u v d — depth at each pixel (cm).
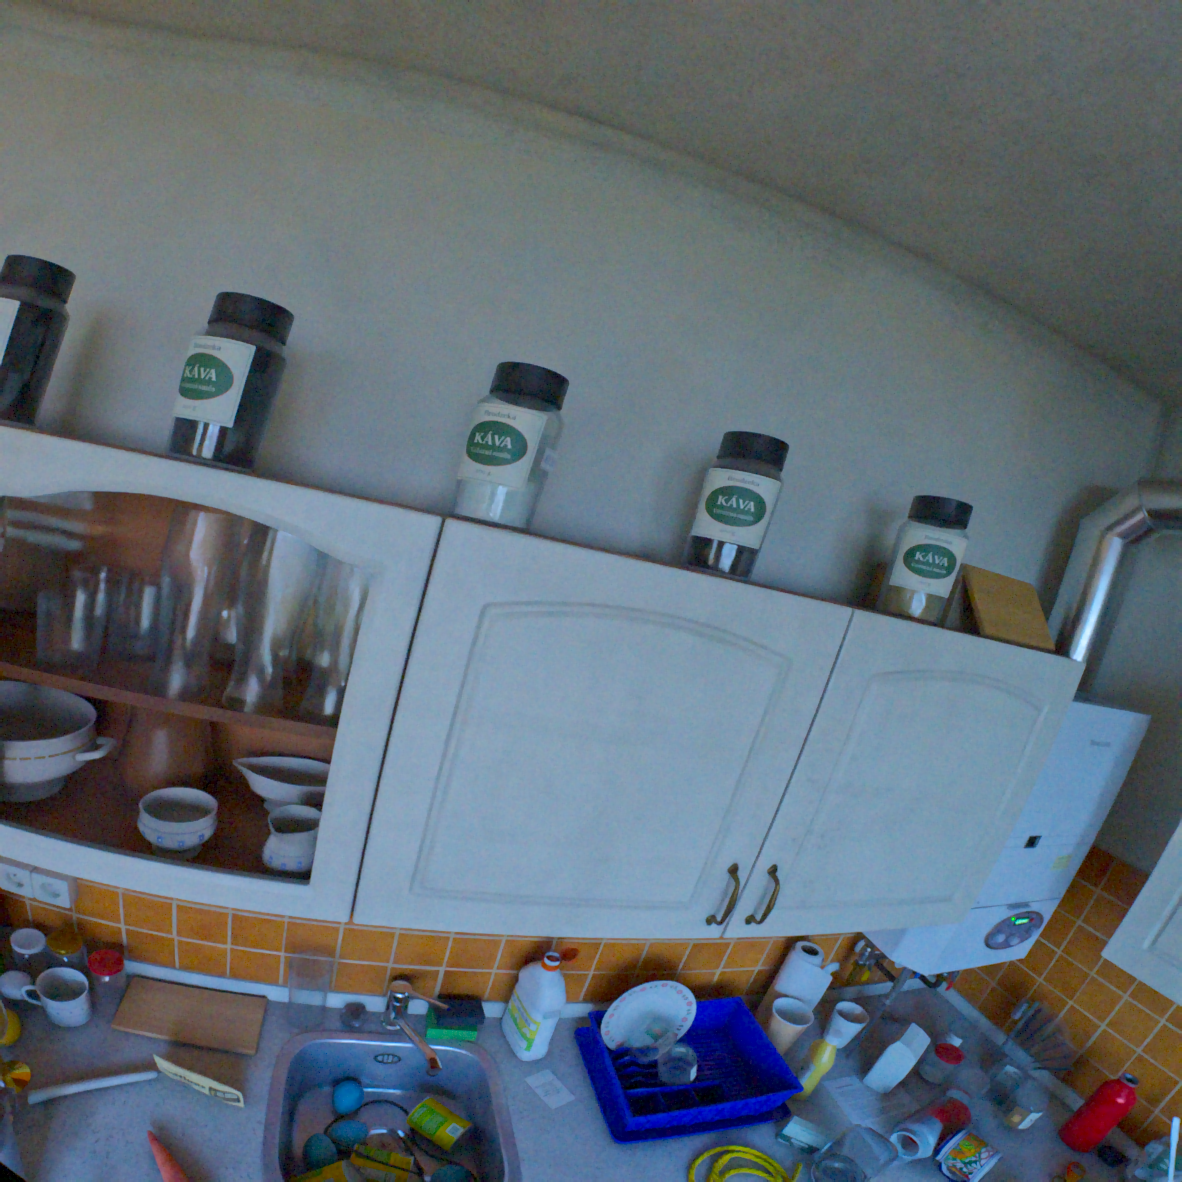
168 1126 56.6
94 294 69.1
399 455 84.1
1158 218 62.4
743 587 66.8
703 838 72.3
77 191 64.5
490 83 72.4
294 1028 87.3
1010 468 110.7
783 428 97.3
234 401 56.1
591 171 82.1
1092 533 102.9
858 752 75.6
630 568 63.3
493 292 82.7
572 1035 103.0
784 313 93.6
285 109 69.7
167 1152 51.3
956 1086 96.2
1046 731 84.7
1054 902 104.5
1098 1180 68.2
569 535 92.3
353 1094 84.1
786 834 75.4
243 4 55.1
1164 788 103.1
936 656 75.7
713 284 89.9
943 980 118.8
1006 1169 71.4
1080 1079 89.5
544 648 62.7
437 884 65.0
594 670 64.5
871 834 79.4
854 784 76.6
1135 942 76.3
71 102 60.3
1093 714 94.2
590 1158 72.8
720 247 89.0
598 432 90.3
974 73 50.8
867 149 71.0
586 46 61.9
